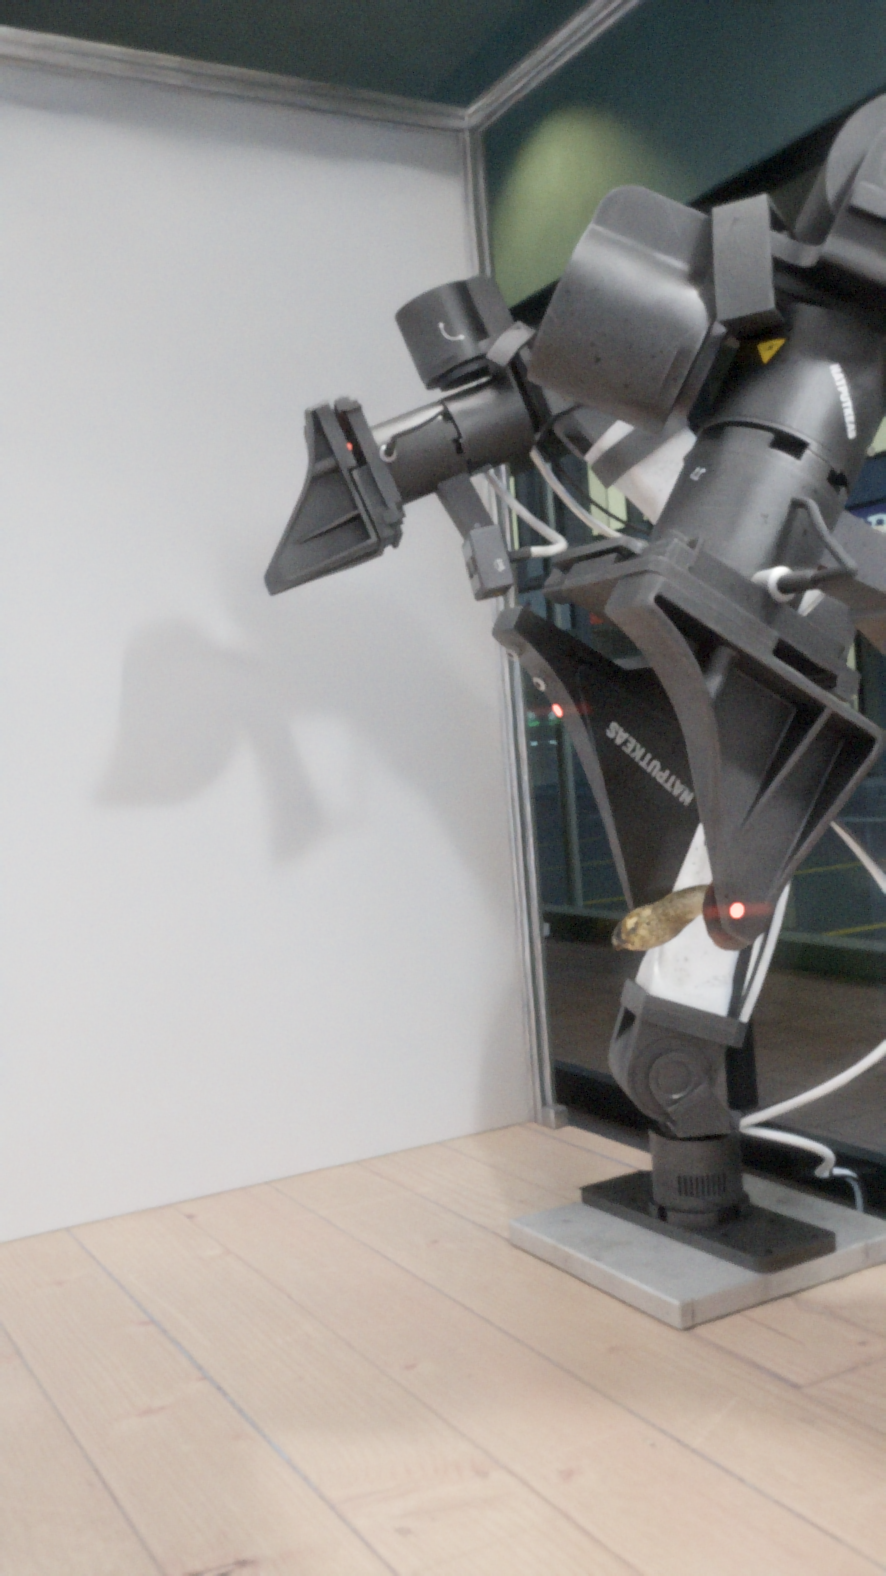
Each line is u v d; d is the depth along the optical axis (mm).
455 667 1325
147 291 1186
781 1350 824
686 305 474
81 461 1158
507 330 944
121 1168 1168
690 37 3672
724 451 472
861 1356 809
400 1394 805
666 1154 971
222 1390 828
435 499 1317
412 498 956
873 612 520
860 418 476
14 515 1131
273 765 1236
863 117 462
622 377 483
